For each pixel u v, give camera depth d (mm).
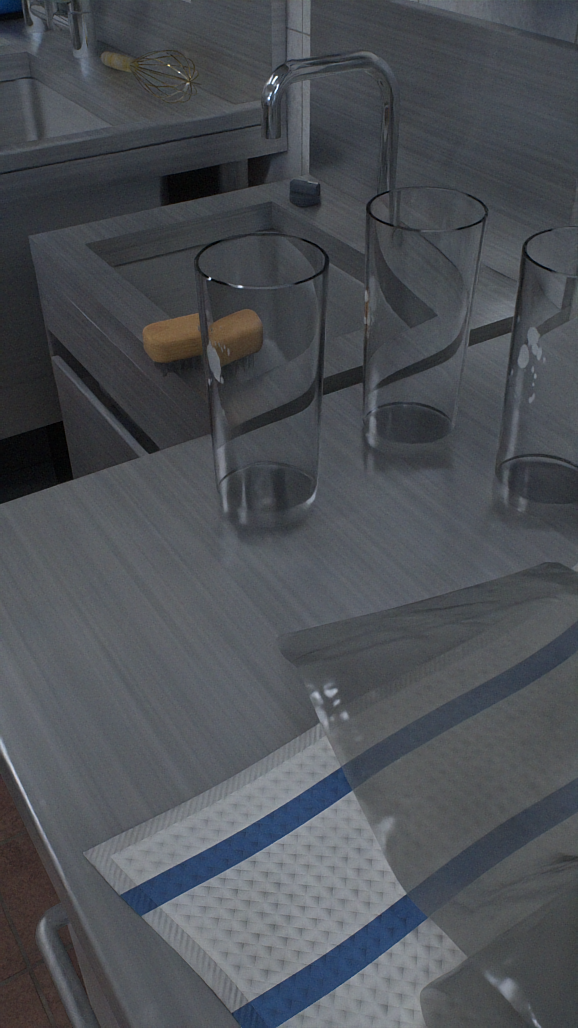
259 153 1143
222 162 1123
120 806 389
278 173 1200
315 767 401
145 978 333
